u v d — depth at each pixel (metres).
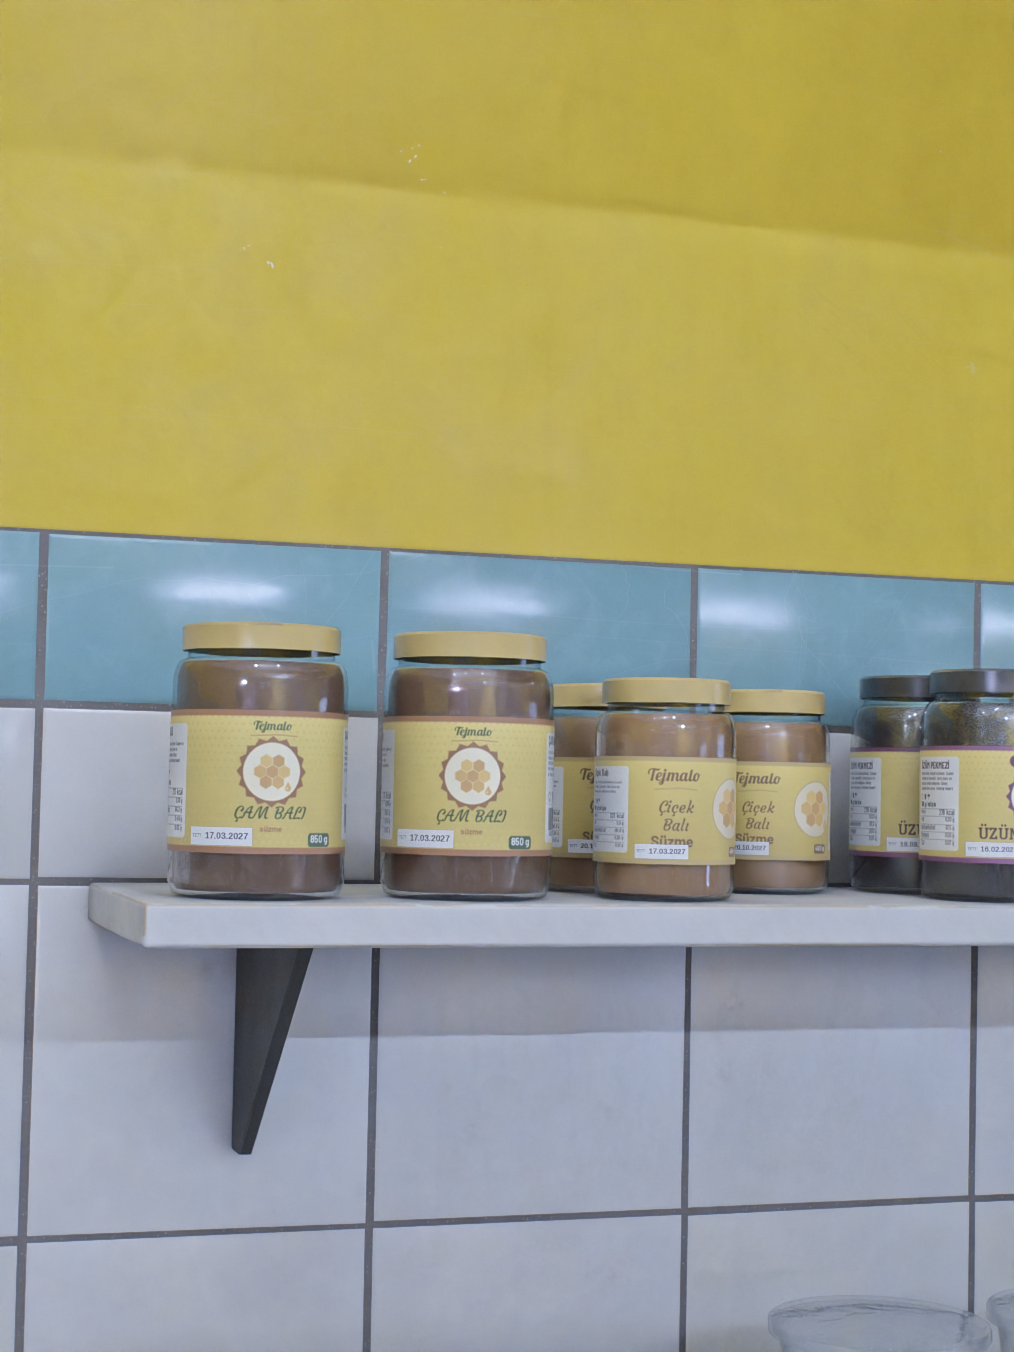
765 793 1.248
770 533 1.381
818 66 1.406
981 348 1.434
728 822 1.156
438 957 1.299
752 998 1.361
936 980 1.401
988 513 1.430
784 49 1.399
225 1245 1.253
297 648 1.086
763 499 1.381
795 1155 1.365
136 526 1.257
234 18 1.288
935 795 1.225
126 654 1.250
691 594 1.361
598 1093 1.327
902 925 1.164
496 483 1.326
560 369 1.342
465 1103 1.301
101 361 1.255
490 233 1.332
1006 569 1.433
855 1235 1.376
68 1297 1.224
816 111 1.404
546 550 1.334
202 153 1.278
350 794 1.287
